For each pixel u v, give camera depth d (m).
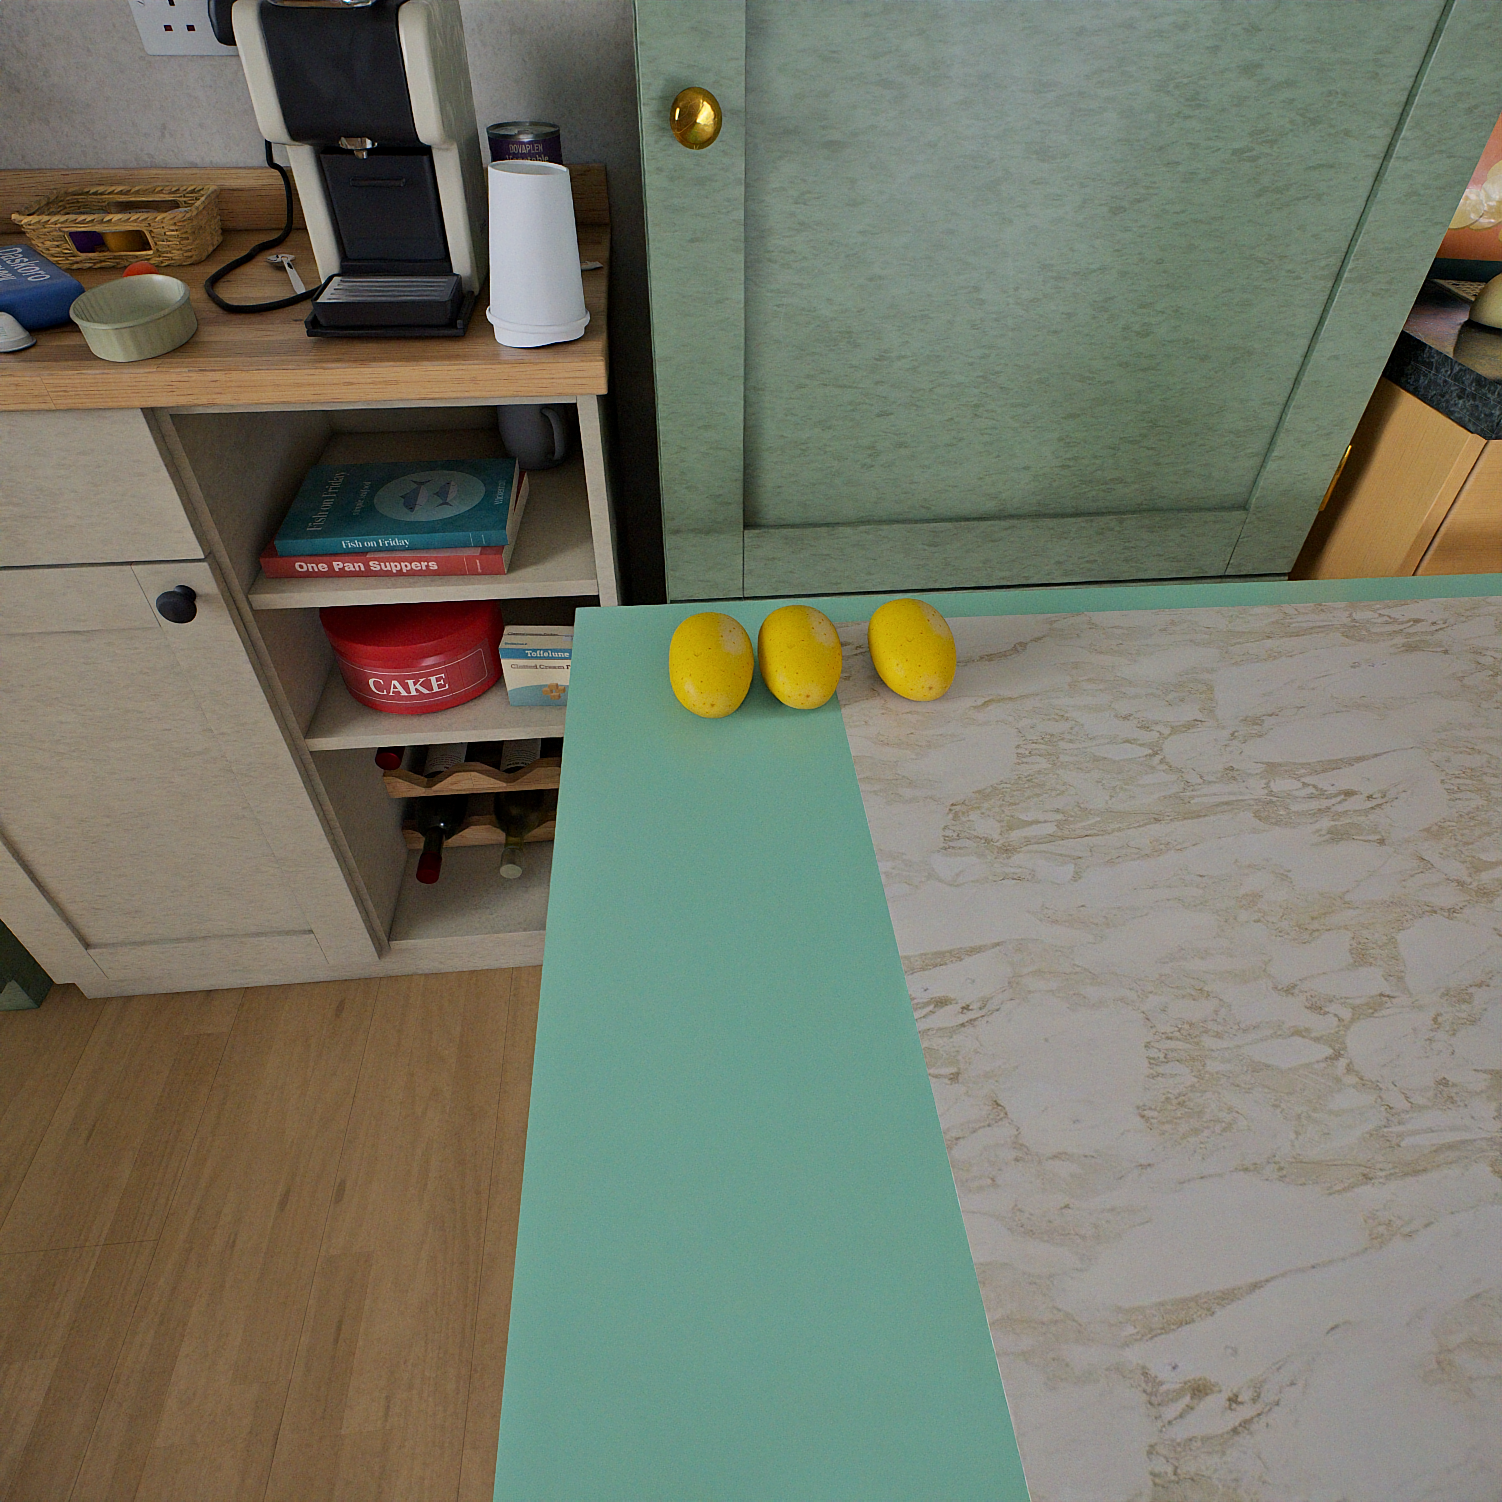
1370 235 0.728
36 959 1.258
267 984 1.384
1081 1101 0.411
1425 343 0.810
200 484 0.869
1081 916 0.485
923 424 0.805
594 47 1.014
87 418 0.797
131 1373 1.026
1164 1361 0.339
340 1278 1.098
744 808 0.541
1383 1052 0.430
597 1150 0.394
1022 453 0.832
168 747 1.050
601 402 0.914
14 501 0.839
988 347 0.766
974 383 0.785
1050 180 0.688
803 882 0.501
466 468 1.068
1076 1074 0.420
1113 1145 0.397
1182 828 0.532
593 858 0.512
